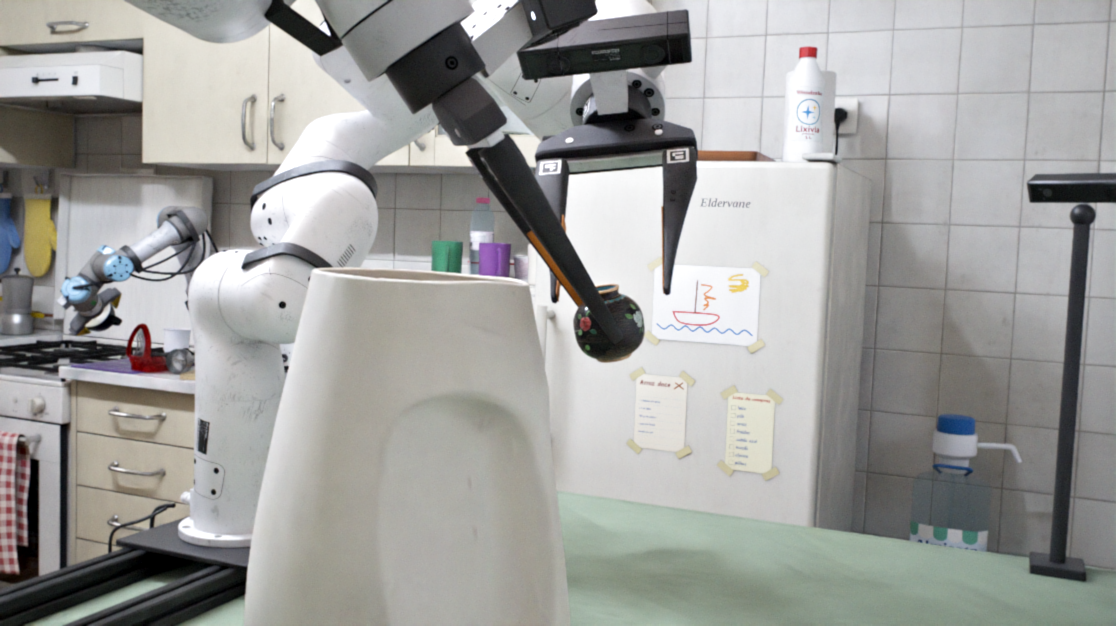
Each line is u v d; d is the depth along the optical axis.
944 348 2.442
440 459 0.622
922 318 2.458
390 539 0.600
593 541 1.312
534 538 0.650
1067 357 1.239
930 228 2.441
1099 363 2.315
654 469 2.084
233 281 1.082
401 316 0.613
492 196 2.890
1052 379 2.354
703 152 2.180
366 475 0.601
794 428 1.969
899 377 2.486
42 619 0.991
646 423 2.085
